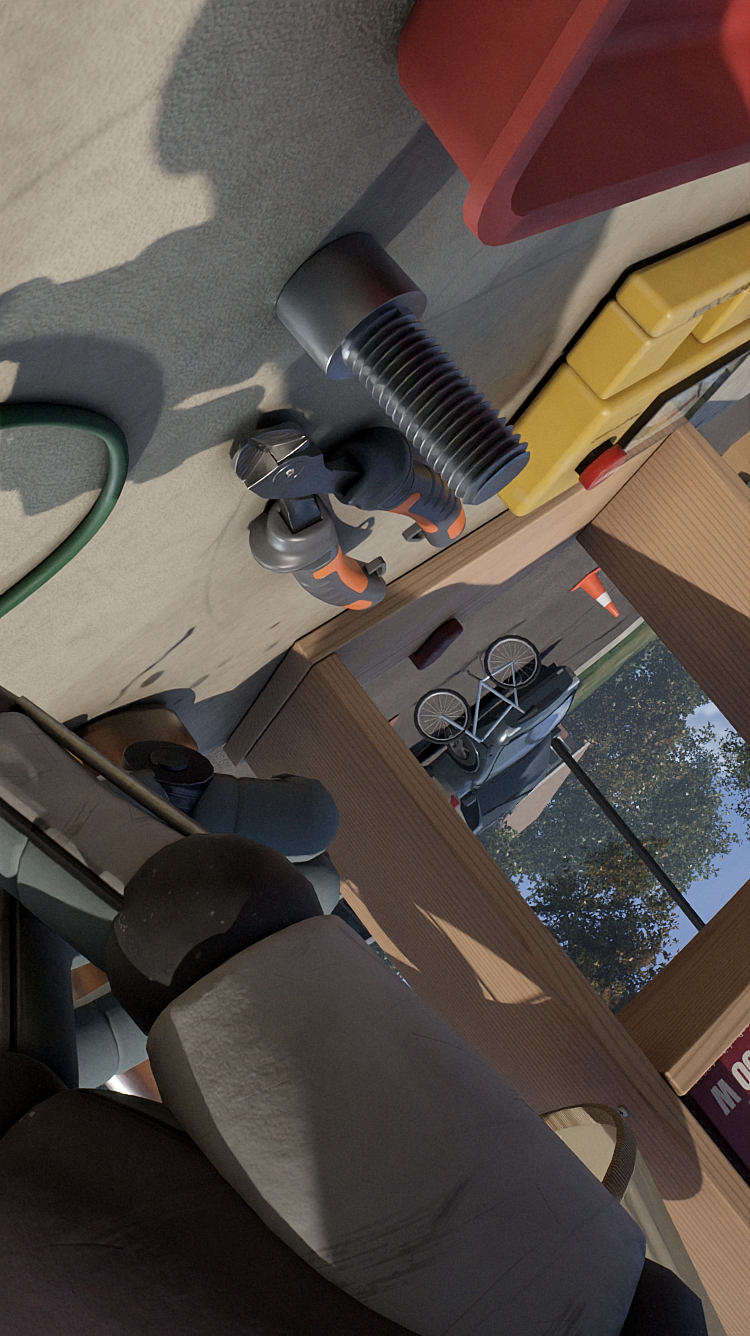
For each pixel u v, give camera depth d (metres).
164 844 0.113
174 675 0.501
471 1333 0.071
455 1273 0.074
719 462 0.740
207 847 0.109
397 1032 0.092
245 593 0.465
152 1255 0.079
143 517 0.333
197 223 0.229
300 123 0.223
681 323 0.442
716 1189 0.460
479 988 0.572
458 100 0.204
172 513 0.344
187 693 0.545
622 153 0.243
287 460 0.335
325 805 0.175
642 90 0.264
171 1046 0.096
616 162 0.239
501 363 0.434
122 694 0.474
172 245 0.229
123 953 0.104
